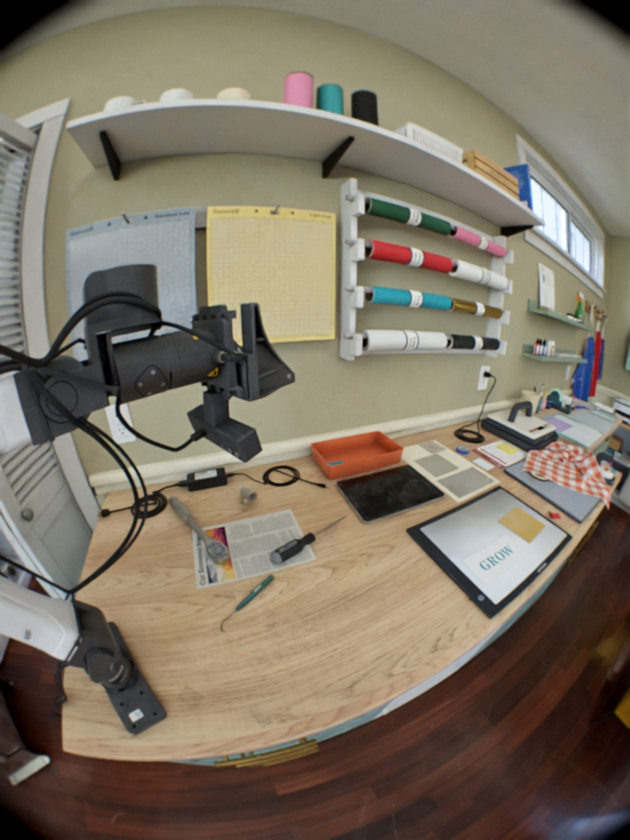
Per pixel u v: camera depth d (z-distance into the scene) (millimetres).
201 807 285
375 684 286
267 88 388
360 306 685
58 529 544
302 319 698
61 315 467
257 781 445
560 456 809
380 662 318
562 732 404
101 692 204
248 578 464
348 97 466
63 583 491
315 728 226
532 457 833
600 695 462
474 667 863
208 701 246
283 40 280
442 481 751
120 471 671
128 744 147
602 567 1161
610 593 962
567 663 711
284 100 358
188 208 473
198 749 175
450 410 1131
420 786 404
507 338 1129
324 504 672
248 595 419
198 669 290
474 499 656
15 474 406
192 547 521
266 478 764
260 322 261
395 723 686
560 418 1209
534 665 776
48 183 281
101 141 242
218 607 400
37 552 425
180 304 563
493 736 529
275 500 682
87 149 252
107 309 171
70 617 187
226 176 499
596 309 1527
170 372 230
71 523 615
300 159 540
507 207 659
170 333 231
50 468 563
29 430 133
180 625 354
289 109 318
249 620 383
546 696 606
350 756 566
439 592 428
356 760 548
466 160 546
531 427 950
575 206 1042
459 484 734
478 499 655
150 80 245
